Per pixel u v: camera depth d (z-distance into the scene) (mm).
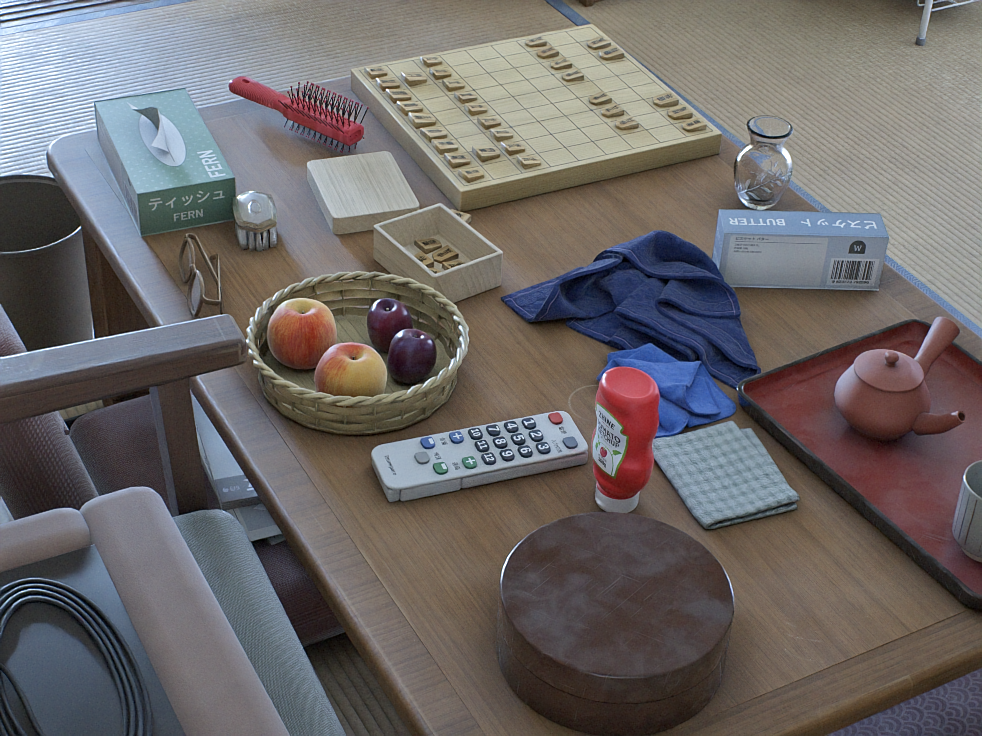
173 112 2239
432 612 1611
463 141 2266
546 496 1750
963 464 1808
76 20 3572
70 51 3460
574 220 2180
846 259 2050
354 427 1807
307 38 3550
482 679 1546
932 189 3157
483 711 1515
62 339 2516
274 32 3566
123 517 1530
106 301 2363
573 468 1788
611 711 1475
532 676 1495
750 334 1994
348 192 2166
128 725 1347
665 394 1859
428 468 1743
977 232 3042
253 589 1621
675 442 1811
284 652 1558
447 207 2193
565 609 1510
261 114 2370
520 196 2213
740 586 1656
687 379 1886
